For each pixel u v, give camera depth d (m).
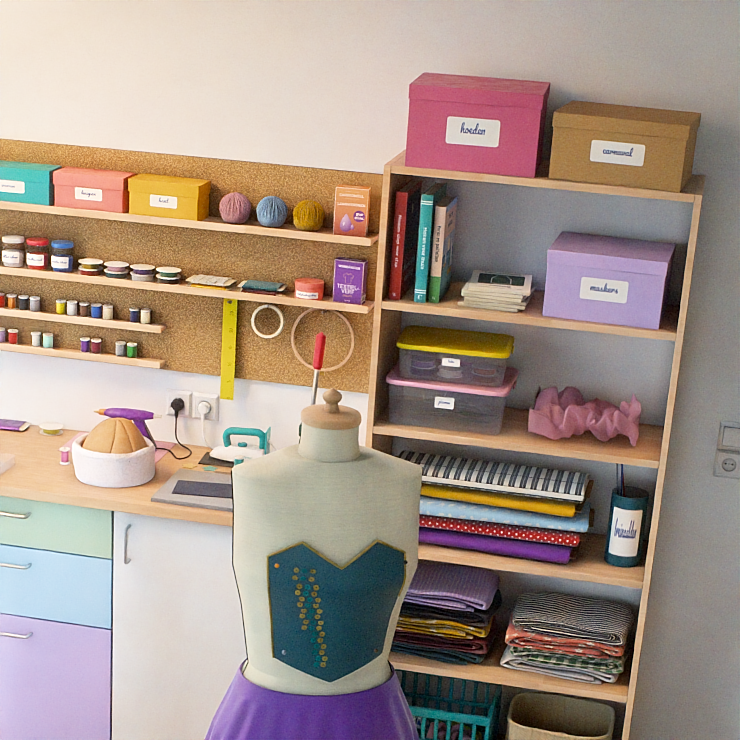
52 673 4.966
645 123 4.249
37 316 5.068
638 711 5.191
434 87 4.317
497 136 4.339
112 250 5.003
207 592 4.764
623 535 4.730
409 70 4.653
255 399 5.093
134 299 5.043
